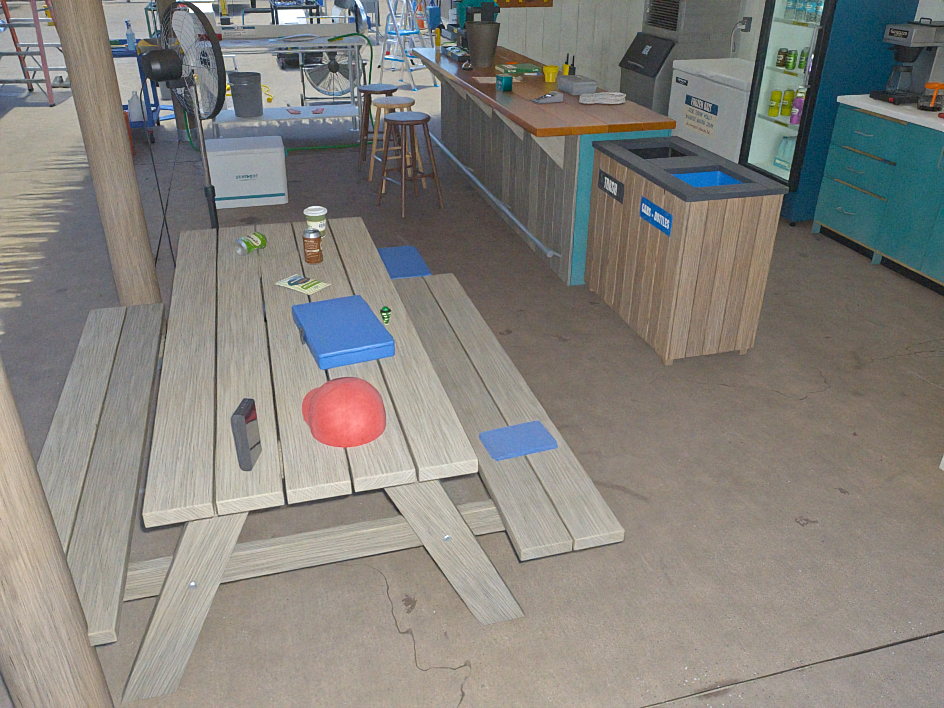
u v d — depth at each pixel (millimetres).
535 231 4972
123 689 2112
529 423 2452
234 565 2026
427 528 2097
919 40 4519
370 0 13534
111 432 2420
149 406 2576
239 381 2108
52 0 2930
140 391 2635
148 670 2061
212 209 3859
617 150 3972
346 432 1825
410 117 5494
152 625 1996
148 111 7336
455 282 3465
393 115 5543
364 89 6415
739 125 5852
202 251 2949
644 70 6876
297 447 1843
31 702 1667
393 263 3731
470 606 2280
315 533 2080
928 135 4345
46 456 2309
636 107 4537
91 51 3006
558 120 4212
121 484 2196
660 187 3528
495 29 5670
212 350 2261
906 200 4548
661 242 3582
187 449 1833
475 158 6093
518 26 8078
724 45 6788
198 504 1659
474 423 2479
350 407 1823
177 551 1917
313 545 2067
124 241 3361
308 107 7757
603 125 4128
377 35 13826
